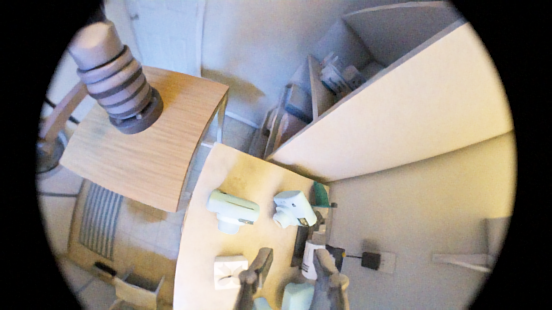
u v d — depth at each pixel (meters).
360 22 0.167
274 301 0.229
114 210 0.396
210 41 0.469
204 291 0.160
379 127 0.160
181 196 0.263
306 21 0.332
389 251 0.184
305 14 0.294
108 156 0.128
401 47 0.107
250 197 0.313
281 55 0.580
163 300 0.348
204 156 1.042
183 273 0.156
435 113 0.072
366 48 0.329
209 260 0.202
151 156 0.216
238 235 0.263
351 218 0.357
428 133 0.108
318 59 0.505
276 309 0.217
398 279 0.118
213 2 0.215
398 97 0.094
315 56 0.491
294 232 0.350
